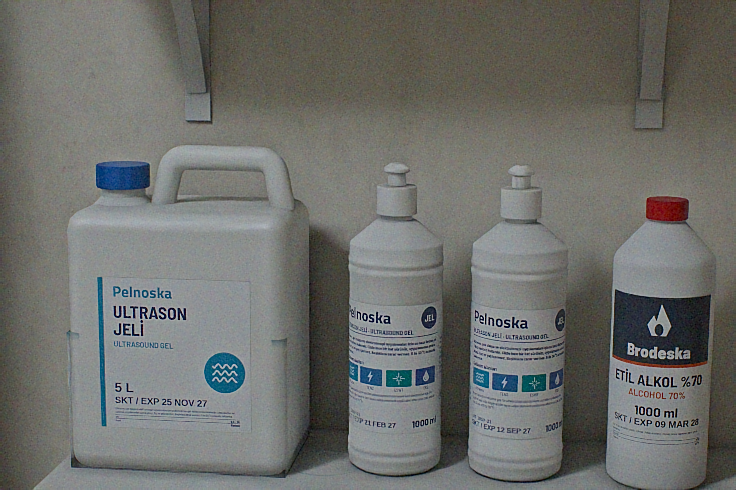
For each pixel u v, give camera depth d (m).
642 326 1.124
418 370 1.165
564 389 1.277
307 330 1.252
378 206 1.169
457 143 1.251
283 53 1.258
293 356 1.185
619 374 1.147
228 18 1.259
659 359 1.123
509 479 1.165
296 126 1.268
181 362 1.162
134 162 1.217
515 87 1.236
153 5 1.265
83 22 1.277
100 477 1.174
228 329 1.152
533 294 1.136
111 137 1.292
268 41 1.257
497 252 1.136
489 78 1.237
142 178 1.196
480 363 1.163
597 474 1.189
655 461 1.138
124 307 1.160
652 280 1.114
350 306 1.182
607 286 1.256
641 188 1.237
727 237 1.234
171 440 1.176
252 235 1.136
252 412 1.162
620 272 1.137
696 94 1.216
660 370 1.124
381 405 1.167
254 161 1.181
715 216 1.232
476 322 1.164
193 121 1.279
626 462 1.151
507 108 1.240
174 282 1.151
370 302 1.157
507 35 1.229
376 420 1.171
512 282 1.134
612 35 1.217
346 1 1.242
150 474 1.183
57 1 1.276
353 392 1.187
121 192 1.192
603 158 1.236
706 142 1.222
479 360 1.164
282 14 1.252
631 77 1.221
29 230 1.318
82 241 1.155
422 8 1.234
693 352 1.125
